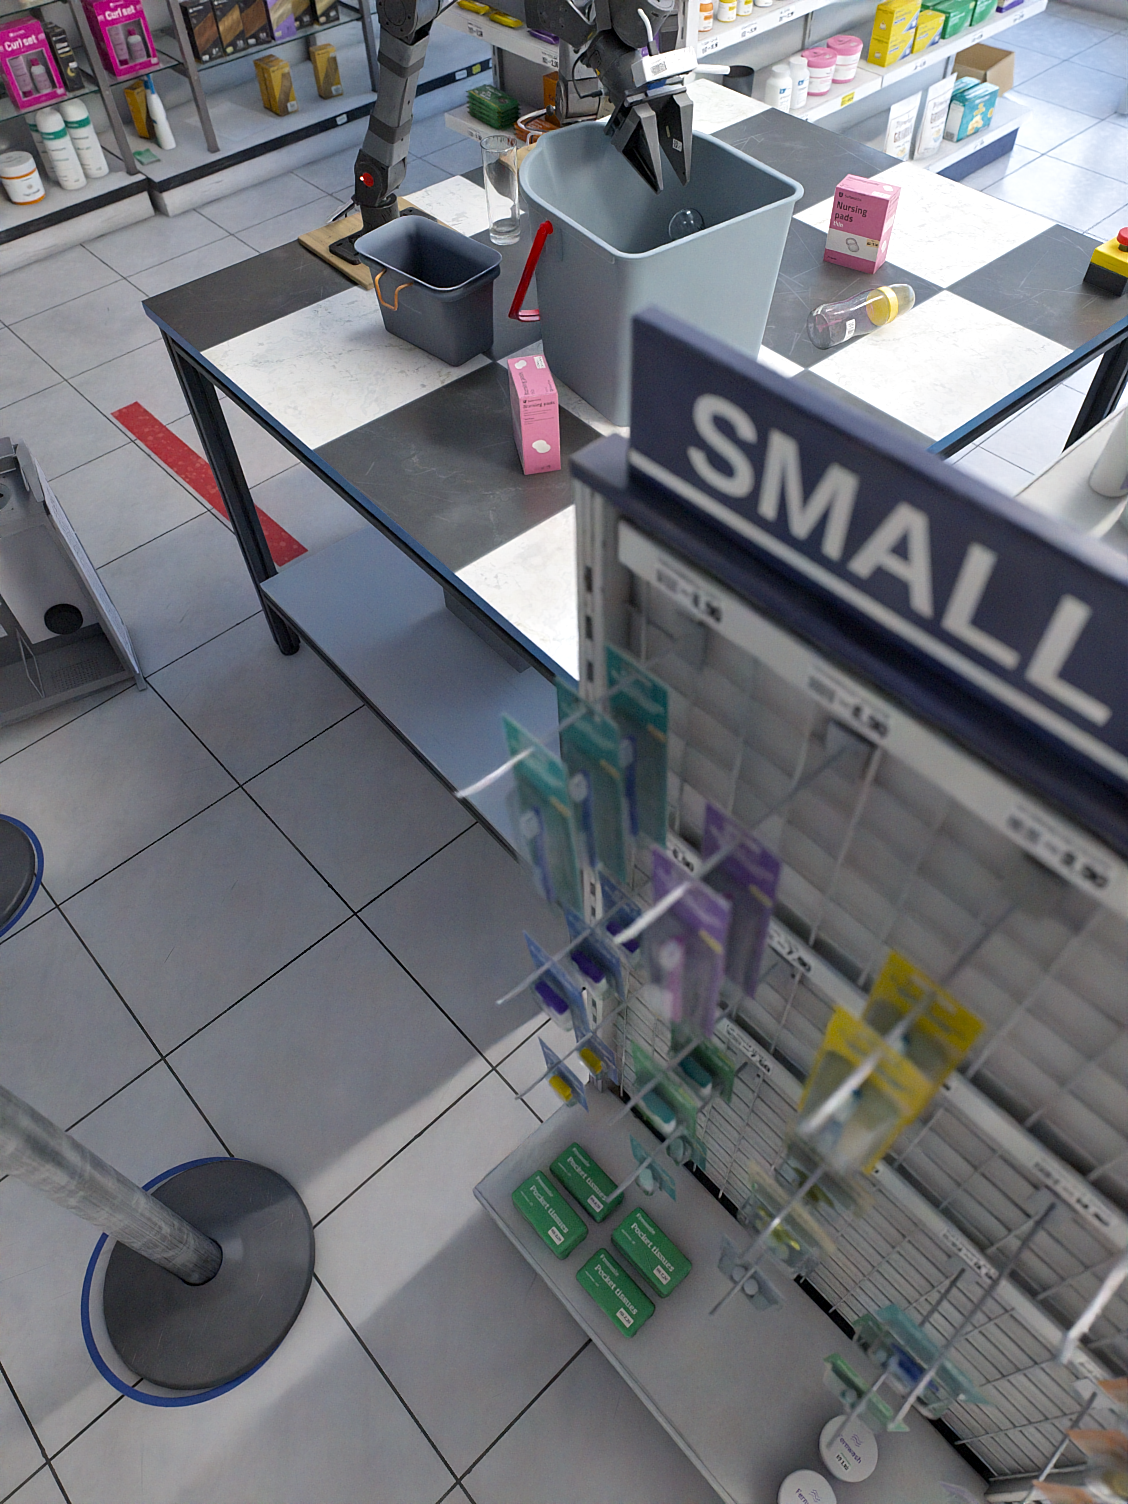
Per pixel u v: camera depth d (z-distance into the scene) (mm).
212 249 3485
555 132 1446
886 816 680
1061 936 616
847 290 1669
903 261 1720
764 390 522
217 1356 1485
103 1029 1819
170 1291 1521
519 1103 1724
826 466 518
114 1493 1414
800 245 1760
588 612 768
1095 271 1646
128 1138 1703
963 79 3522
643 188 1519
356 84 3972
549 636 1221
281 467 2765
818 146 1985
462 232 1813
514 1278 1564
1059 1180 740
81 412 2937
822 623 572
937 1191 945
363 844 2039
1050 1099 704
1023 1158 761
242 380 1555
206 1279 1513
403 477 1407
